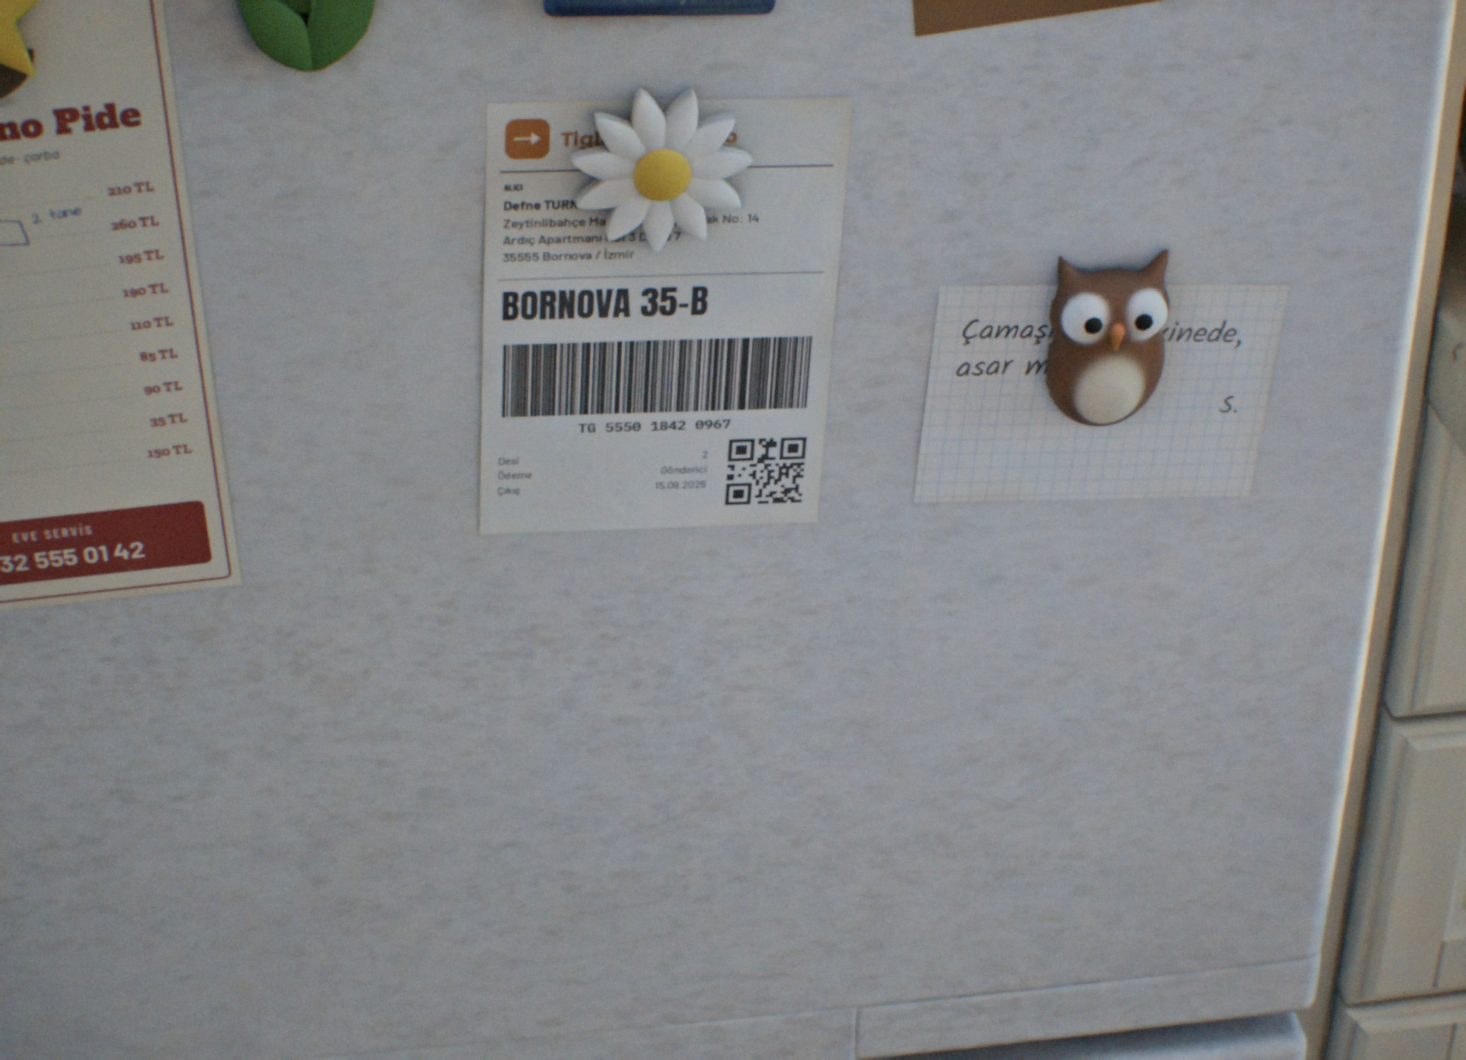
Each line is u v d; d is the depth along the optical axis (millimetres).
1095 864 1033
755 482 927
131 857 972
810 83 856
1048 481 942
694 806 993
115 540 905
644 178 854
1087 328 898
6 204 839
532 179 860
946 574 957
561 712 965
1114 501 951
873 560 950
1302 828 1038
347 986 1015
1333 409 943
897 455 929
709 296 889
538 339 889
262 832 974
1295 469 954
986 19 852
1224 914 1055
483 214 864
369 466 905
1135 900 1045
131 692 937
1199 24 863
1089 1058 1090
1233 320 920
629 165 854
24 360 867
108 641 925
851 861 1016
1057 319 902
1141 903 1046
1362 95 883
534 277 877
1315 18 867
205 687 940
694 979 1035
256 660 937
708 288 888
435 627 940
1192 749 1011
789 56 850
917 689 980
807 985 1044
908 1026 1062
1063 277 897
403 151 849
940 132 870
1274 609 983
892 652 970
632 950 1024
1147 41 864
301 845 979
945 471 935
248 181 847
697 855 1005
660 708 969
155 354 873
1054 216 891
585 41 839
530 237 870
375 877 991
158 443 889
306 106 837
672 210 864
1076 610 972
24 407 876
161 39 819
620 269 880
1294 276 914
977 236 891
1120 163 884
